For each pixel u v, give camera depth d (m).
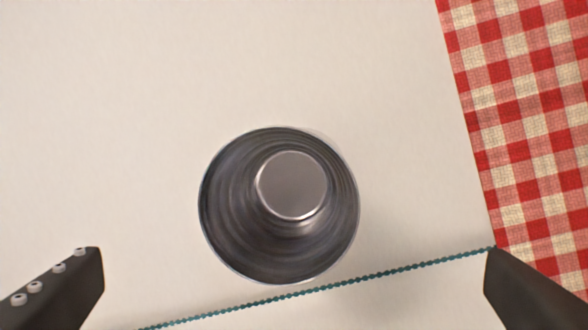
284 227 0.181
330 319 0.226
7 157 0.235
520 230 0.210
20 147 0.234
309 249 0.161
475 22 0.203
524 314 0.102
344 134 0.216
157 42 0.221
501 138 0.207
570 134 0.204
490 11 0.202
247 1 0.215
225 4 0.216
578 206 0.207
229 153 0.150
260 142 0.158
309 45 0.214
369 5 0.209
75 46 0.225
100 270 0.123
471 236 0.215
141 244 0.232
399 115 0.213
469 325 0.219
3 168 0.236
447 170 0.213
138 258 0.233
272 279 0.148
